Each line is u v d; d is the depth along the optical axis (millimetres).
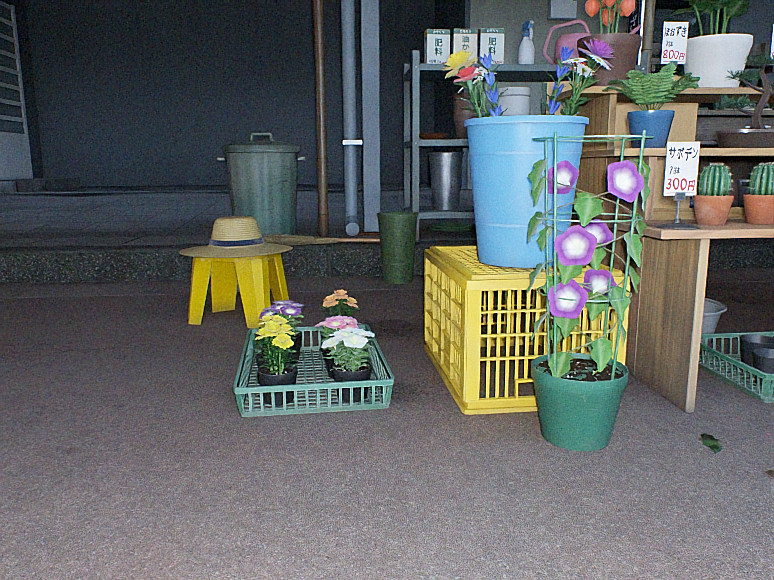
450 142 3138
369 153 3506
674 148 1301
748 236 1297
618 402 1181
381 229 2877
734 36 1726
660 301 1470
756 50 3689
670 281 1423
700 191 1404
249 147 3230
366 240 3179
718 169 1372
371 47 3400
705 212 1388
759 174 1390
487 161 1395
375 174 3531
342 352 1424
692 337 1340
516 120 1327
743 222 1448
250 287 2104
